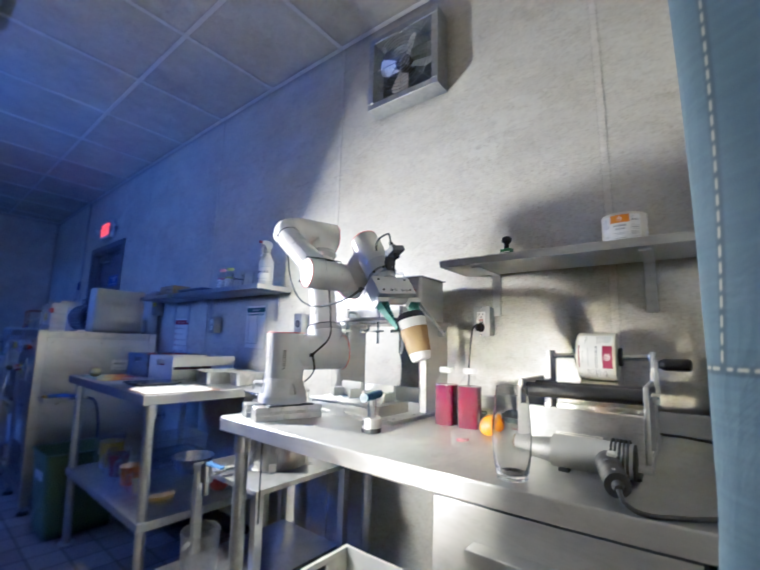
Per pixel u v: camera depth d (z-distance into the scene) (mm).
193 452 2239
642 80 1233
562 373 1275
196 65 2317
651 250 1019
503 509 637
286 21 1981
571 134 1353
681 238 945
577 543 569
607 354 973
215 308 2642
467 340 1496
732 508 117
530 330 1357
